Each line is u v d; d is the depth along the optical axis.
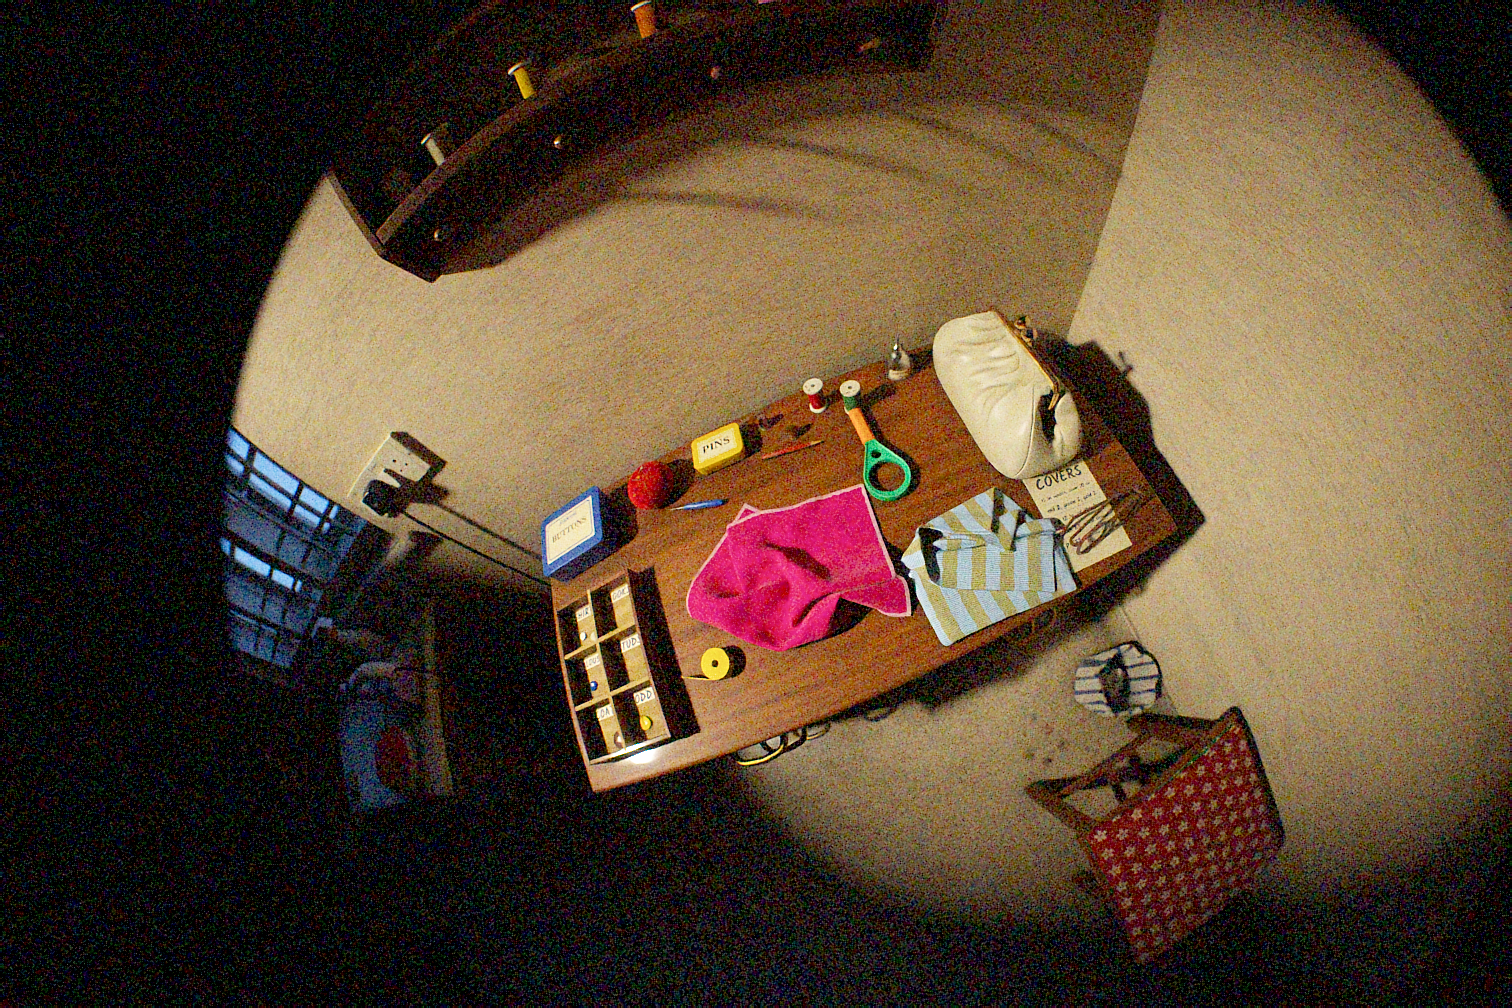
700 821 0.935
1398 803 0.210
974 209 0.430
